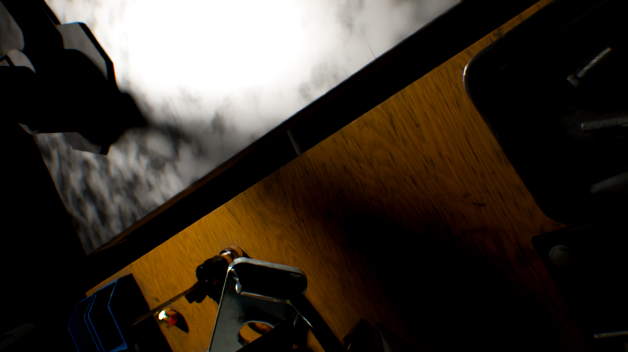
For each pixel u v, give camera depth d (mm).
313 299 486
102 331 738
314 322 129
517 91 300
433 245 381
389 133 381
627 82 263
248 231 524
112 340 744
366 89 1061
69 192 744
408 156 375
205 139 495
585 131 274
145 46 520
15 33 601
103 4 550
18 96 545
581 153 286
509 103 305
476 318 374
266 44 409
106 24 557
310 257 473
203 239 583
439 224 373
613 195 272
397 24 329
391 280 417
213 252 576
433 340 405
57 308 3401
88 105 589
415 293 392
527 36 280
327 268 462
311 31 376
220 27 439
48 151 754
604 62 268
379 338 130
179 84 499
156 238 2266
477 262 361
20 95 545
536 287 337
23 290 3793
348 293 453
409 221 390
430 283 373
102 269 2747
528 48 289
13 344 406
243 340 149
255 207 506
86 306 841
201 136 498
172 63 498
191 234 596
